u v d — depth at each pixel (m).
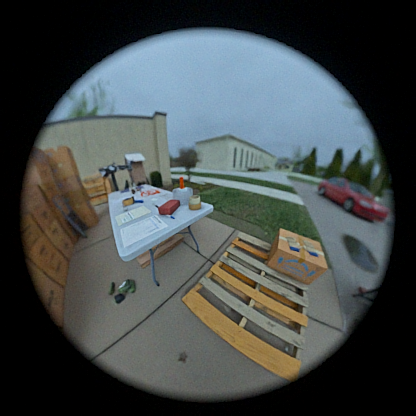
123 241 0.447
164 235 0.527
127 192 1.363
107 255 1.087
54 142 1.385
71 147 1.905
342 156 17.619
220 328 0.499
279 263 0.832
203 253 1.273
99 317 0.467
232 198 3.151
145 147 3.907
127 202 0.857
